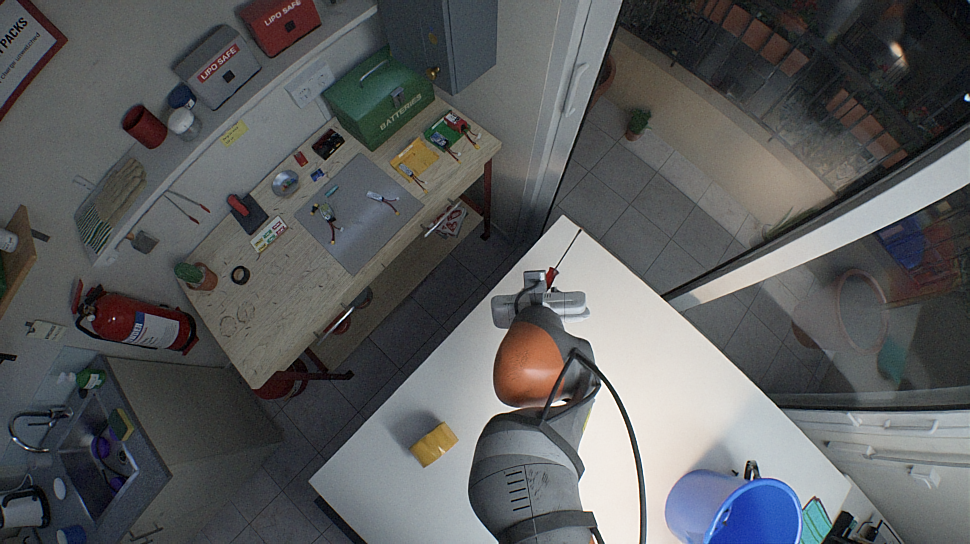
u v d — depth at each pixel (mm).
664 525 852
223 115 733
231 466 1327
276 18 690
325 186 1151
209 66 643
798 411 1042
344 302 1170
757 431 906
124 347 1105
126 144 723
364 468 919
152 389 1135
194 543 1587
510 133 1169
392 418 954
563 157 1148
